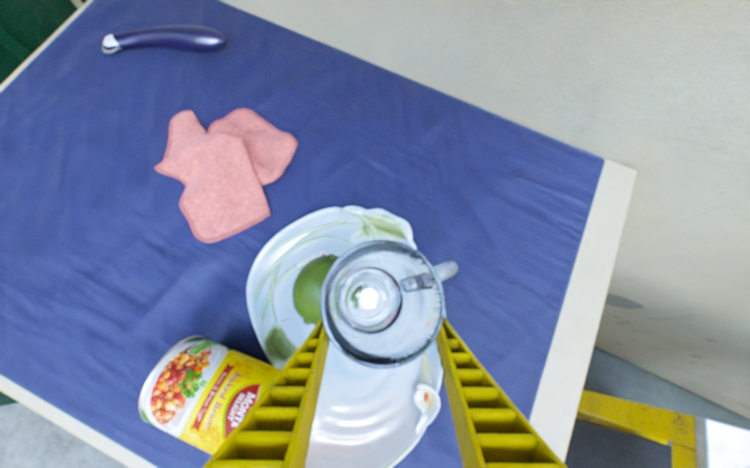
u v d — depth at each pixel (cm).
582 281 37.9
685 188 42.4
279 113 43.3
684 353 89.6
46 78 43.8
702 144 36.3
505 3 32.5
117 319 35.0
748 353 73.5
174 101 43.4
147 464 31.3
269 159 40.2
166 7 48.1
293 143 40.9
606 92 35.9
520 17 33.0
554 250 38.8
